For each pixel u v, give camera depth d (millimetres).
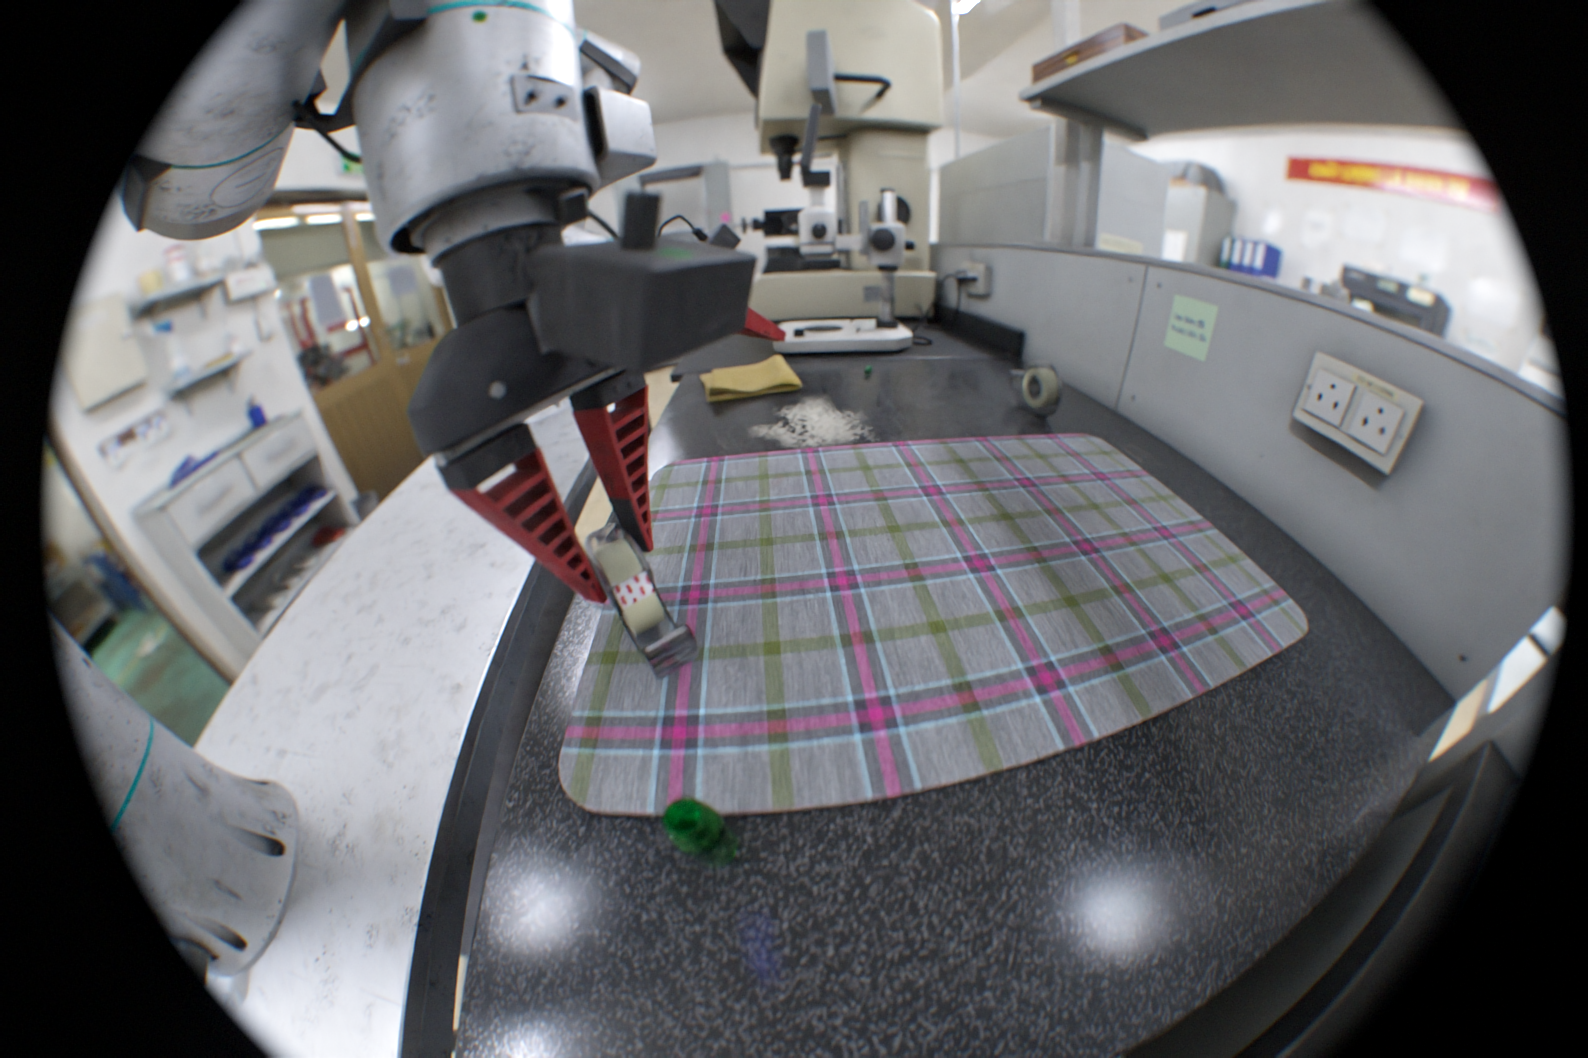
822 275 1069
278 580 986
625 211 96
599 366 174
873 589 273
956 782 167
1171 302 408
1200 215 1866
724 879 136
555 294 100
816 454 437
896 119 799
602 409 190
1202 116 303
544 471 161
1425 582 131
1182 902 95
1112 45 256
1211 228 1895
